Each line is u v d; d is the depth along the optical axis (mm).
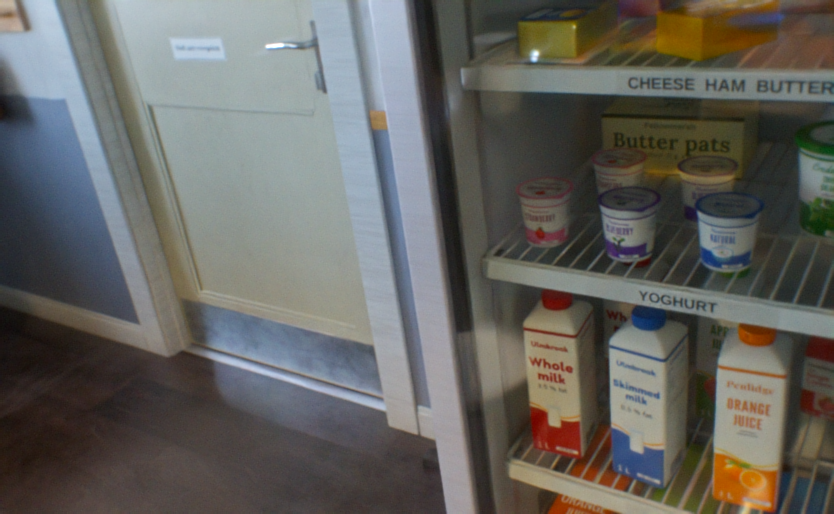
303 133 2024
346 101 1765
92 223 2589
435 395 993
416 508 1900
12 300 3139
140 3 2122
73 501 2084
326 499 1968
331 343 2315
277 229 2242
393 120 839
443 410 997
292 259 2264
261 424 2277
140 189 2463
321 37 1724
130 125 2379
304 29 1858
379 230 1884
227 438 2239
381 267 1935
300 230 2192
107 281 2700
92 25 2251
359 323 2211
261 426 2268
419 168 848
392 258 1921
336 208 2061
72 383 2609
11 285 3112
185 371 2585
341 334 2274
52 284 2924
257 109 2063
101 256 2650
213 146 2235
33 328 2997
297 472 2071
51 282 2921
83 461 2231
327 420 2254
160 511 2006
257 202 2238
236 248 2382
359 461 2078
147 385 2539
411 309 1963
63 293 2909
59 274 2862
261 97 2032
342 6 1659
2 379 2691
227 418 2324
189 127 2255
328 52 1732
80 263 2745
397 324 1993
